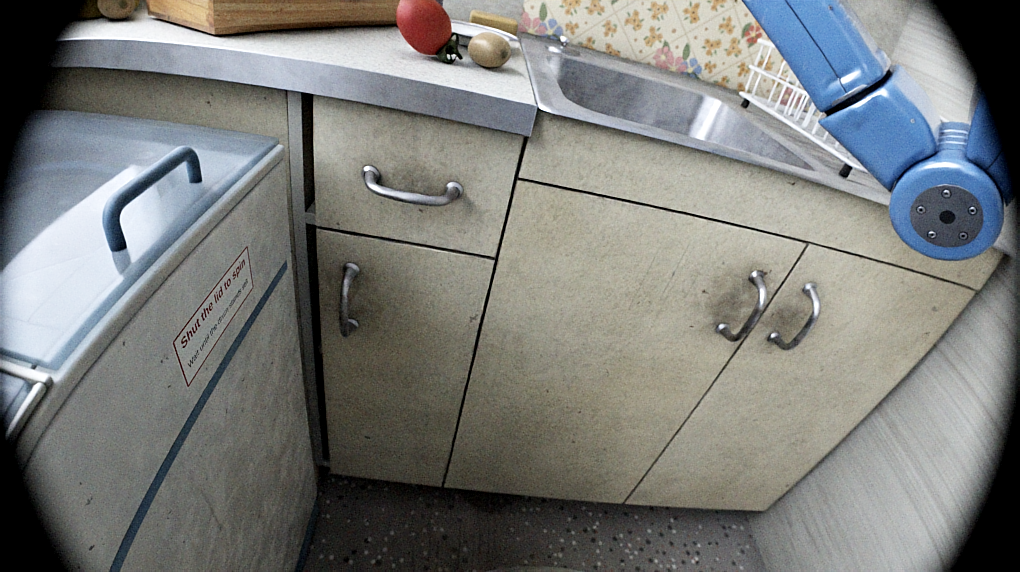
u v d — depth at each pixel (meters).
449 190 0.505
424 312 0.634
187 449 0.333
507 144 0.490
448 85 0.440
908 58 0.807
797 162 0.601
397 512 0.952
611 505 1.074
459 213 0.540
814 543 0.891
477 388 0.734
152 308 0.266
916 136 0.364
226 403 0.398
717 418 0.794
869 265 0.593
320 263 0.581
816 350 0.694
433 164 0.502
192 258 0.307
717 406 0.773
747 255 0.582
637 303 0.629
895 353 0.705
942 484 0.644
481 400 0.752
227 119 0.479
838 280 0.608
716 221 0.553
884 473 0.767
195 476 0.350
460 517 0.974
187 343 0.315
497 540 0.952
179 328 0.302
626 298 0.623
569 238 0.563
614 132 0.483
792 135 0.752
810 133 0.667
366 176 0.492
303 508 0.750
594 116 0.468
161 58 0.404
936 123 0.372
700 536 1.052
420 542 0.913
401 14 0.473
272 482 0.563
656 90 0.824
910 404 0.742
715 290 0.617
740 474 0.918
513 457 0.857
